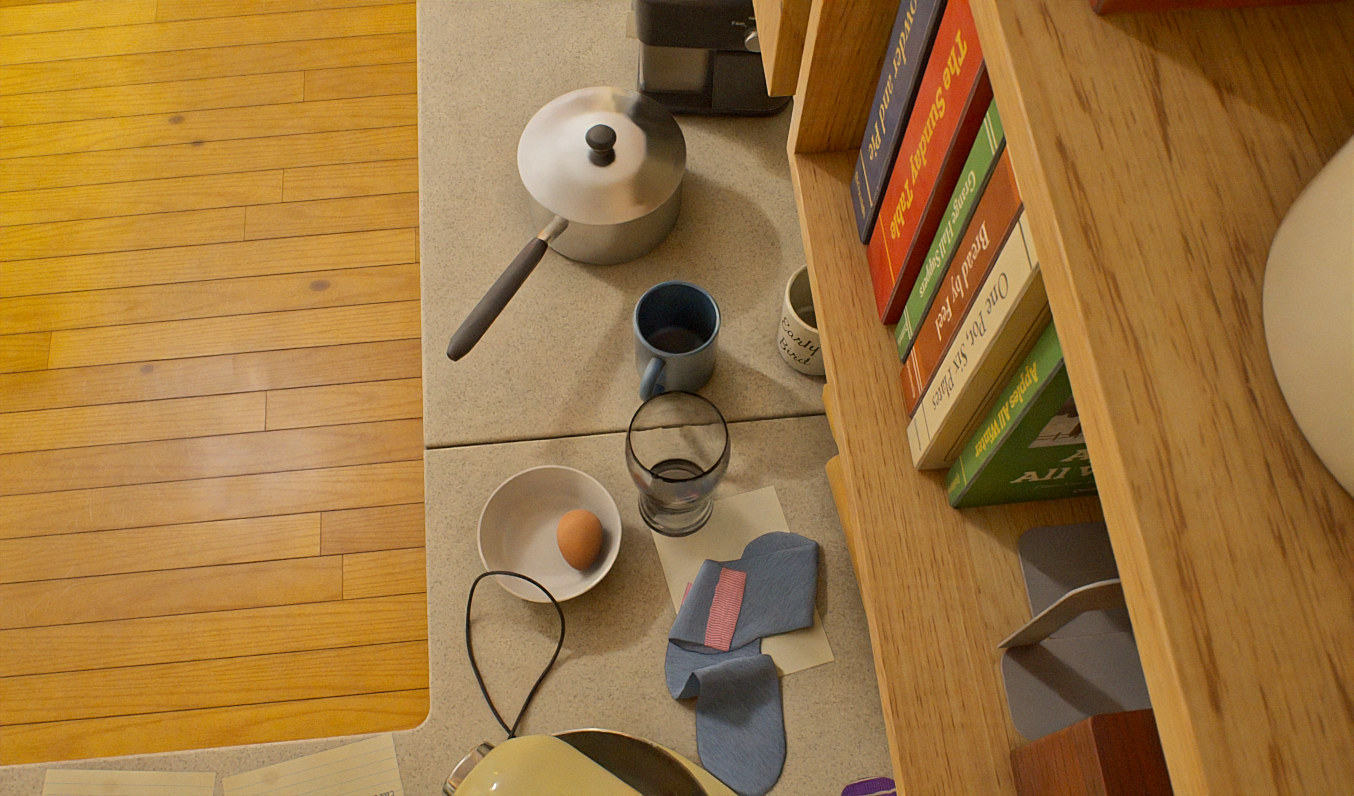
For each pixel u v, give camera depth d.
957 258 0.530
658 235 1.207
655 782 0.931
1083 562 0.611
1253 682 0.278
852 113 0.681
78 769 1.006
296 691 1.931
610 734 0.859
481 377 1.167
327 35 2.479
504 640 1.062
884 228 0.636
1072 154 0.338
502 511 1.088
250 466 2.087
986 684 0.586
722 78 1.232
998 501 0.618
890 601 0.602
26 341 2.175
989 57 0.368
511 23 1.346
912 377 0.627
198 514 2.049
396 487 2.078
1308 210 0.304
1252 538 0.293
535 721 1.034
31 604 1.976
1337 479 0.297
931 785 0.566
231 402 2.135
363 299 2.227
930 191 0.544
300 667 1.947
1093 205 0.331
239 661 1.948
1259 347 0.315
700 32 1.167
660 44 1.186
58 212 2.289
